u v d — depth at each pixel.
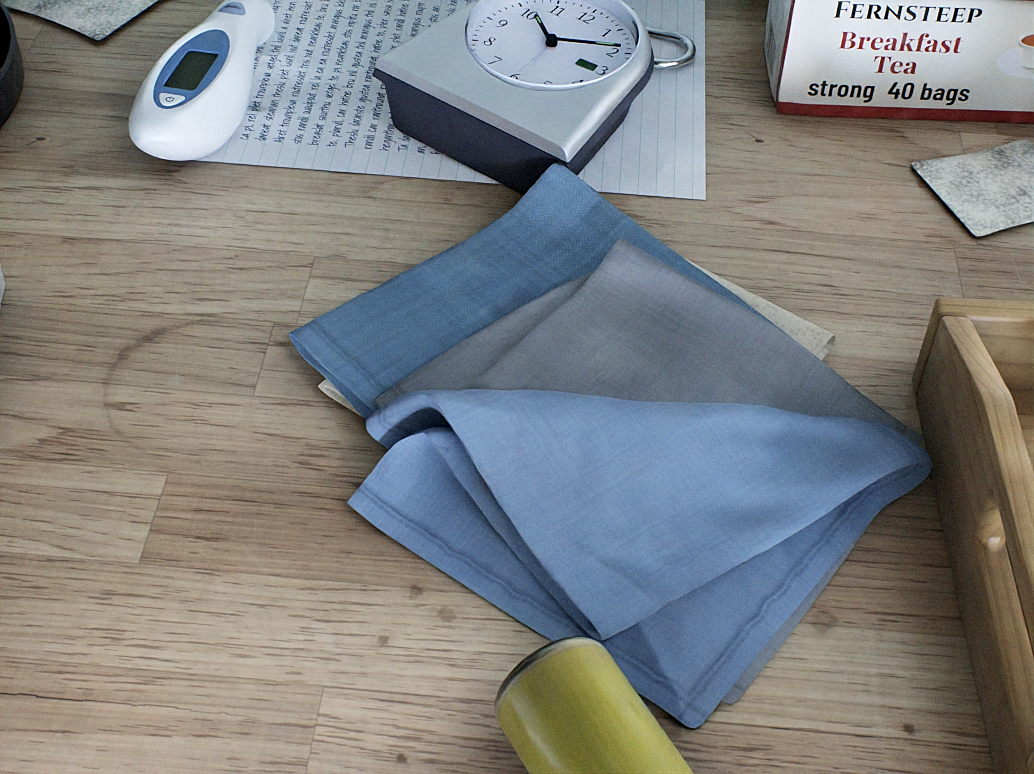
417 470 0.549
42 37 0.762
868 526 0.553
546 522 0.529
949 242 0.669
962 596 0.524
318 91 0.735
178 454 0.568
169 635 0.510
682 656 0.503
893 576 0.537
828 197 0.689
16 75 0.717
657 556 0.522
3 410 0.581
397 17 0.784
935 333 0.575
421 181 0.689
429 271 0.627
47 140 0.702
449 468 0.550
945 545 0.548
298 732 0.485
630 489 0.537
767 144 0.717
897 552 0.545
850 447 0.548
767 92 0.747
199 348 0.608
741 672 0.503
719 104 0.739
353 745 0.483
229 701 0.493
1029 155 0.711
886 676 0.507
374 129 0.714
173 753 0.479
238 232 0.660
